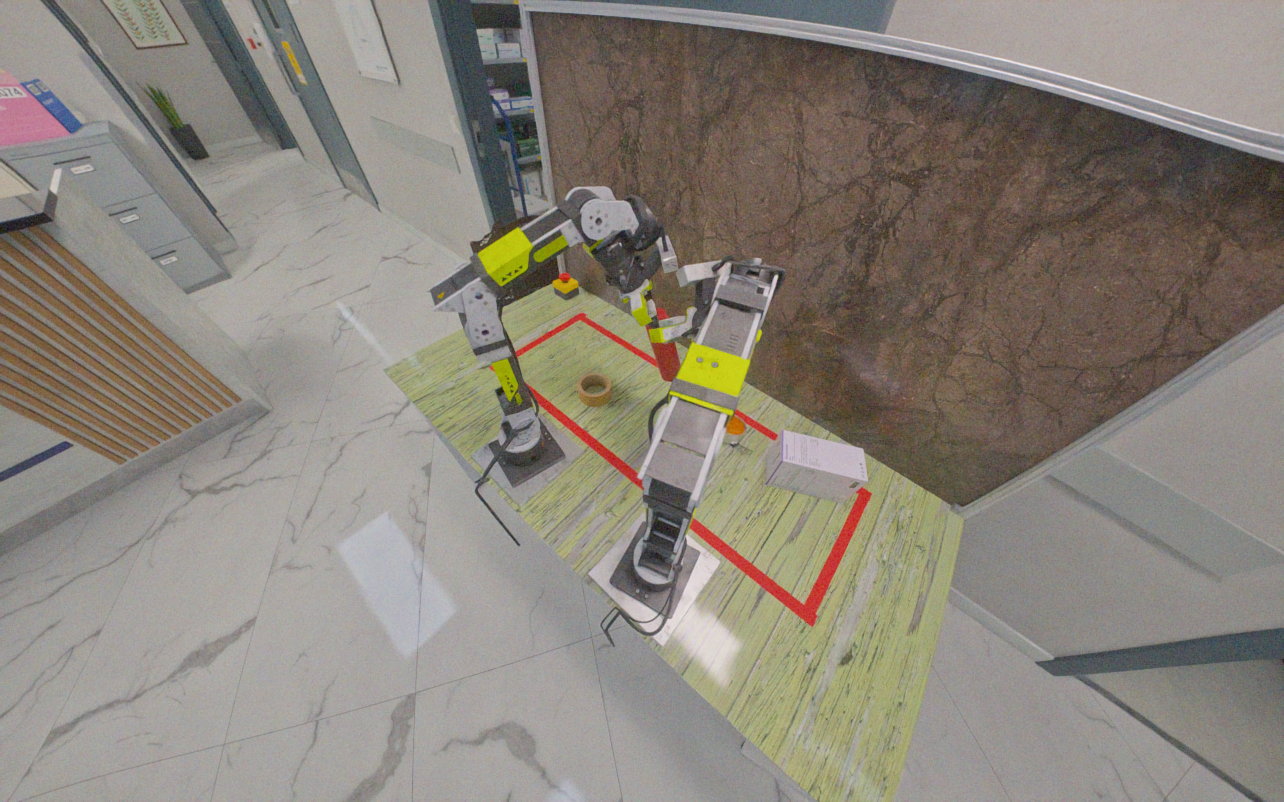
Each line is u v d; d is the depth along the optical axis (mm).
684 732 1068
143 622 1092
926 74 463
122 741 891
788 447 791
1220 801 952
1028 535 1000
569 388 1016
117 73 3277
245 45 3213
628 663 1179
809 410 984
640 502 808
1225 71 392
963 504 831
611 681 1142
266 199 3399
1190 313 415
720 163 738
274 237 2878
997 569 1140
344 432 1675
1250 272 357
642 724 1075
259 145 4651
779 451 798
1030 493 931
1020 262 518
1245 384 537
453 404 949
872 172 579
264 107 4114
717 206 803
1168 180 367
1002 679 1194
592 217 496
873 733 562
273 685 1039
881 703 590
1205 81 407
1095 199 423
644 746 1040
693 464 330
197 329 1472
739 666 617
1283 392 506
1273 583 638
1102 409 546
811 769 529
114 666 1001
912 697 597
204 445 1561
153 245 2034
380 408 1783
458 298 478
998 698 1155
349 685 1066
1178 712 1117
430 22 1364
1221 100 406
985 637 1285
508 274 490
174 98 3915
